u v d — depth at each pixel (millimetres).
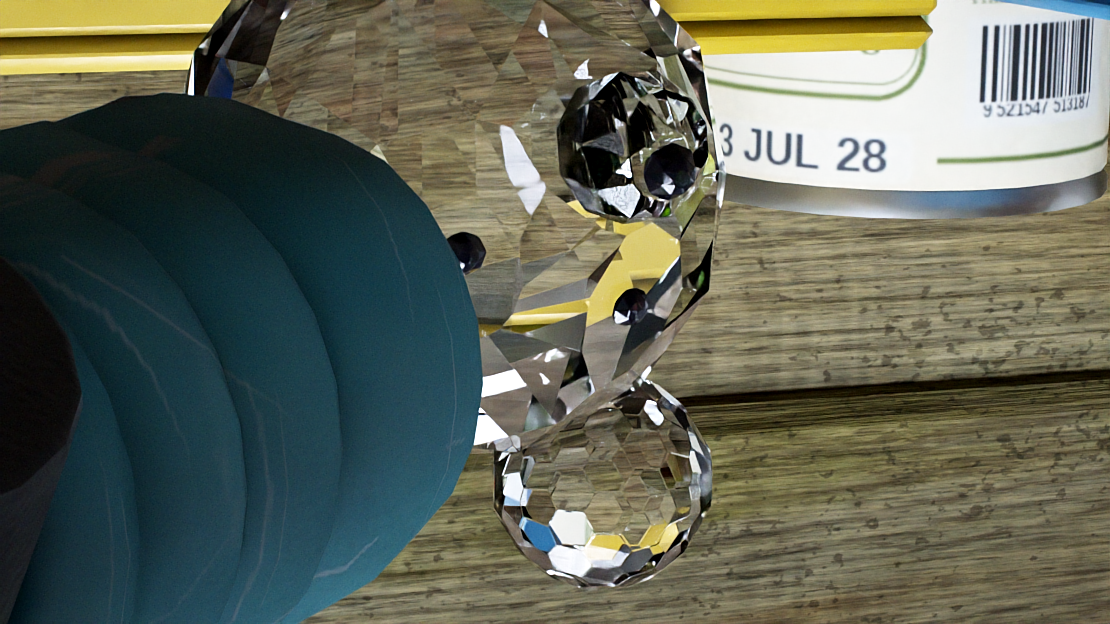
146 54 273
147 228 68
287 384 68
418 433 74
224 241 69
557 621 601
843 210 433
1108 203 629
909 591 629
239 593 69
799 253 607
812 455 611
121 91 546
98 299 64
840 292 613
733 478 606
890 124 428
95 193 69
